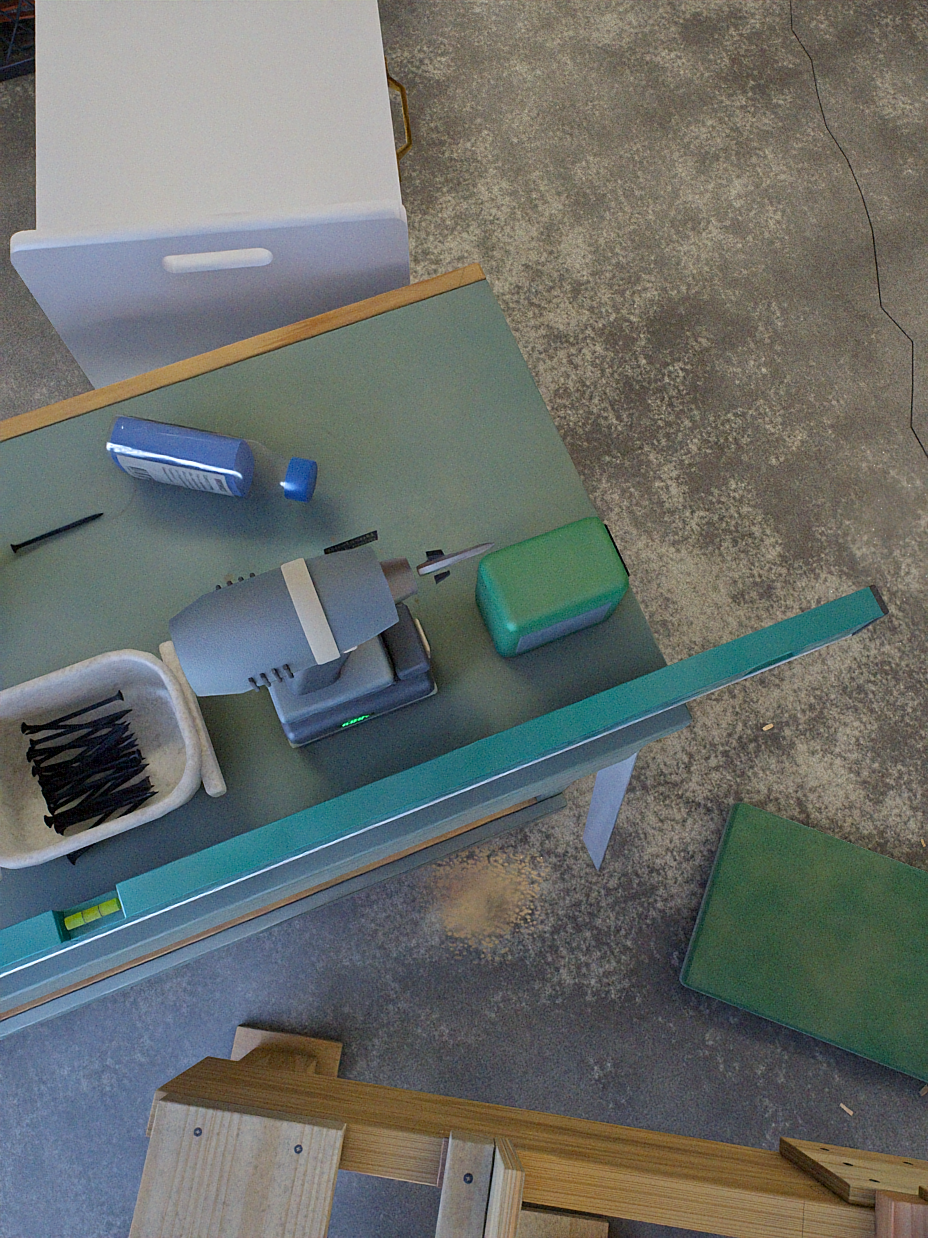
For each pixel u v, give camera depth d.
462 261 1.753
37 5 0.983
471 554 0.596
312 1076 1.216
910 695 1.553
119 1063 1.387
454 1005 1.416
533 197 1.793
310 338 0.859
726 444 1.665
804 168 1.821
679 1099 1.388
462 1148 0.963
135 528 0.808
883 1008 1.390
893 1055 1.373
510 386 0.849
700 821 1.493
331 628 0.561
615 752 0.766
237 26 0.981
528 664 0.783
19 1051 1.389
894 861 1.448
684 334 1.721
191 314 0.939
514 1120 1.150
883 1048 1.375
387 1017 1.410
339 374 0.850
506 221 1.778
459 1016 1.412
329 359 0.853
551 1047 1.403
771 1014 1.386
